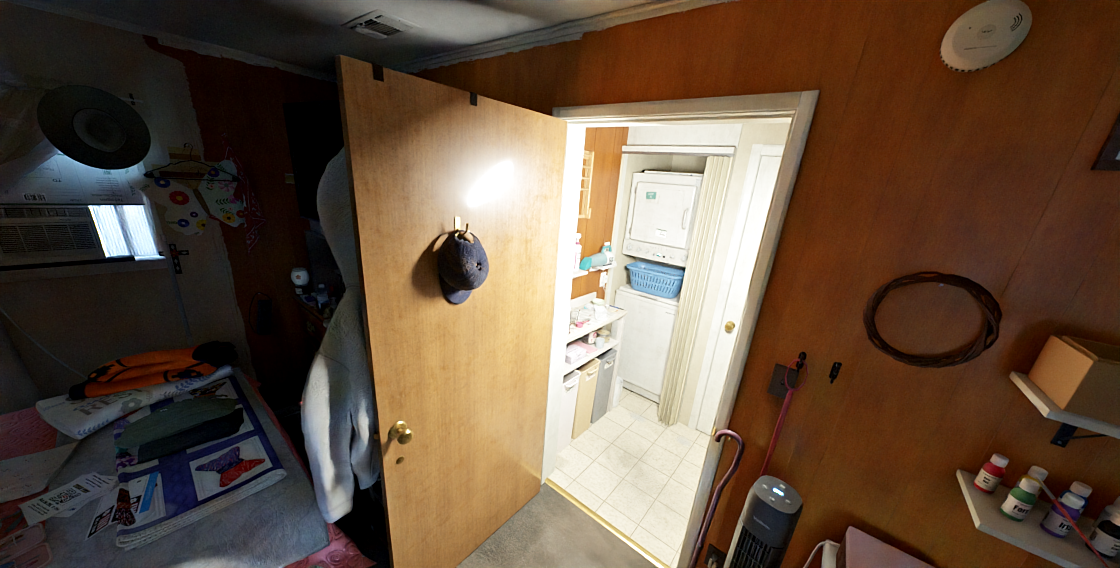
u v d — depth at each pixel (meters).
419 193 1.074
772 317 1.167
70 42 1.732
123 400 1.603
